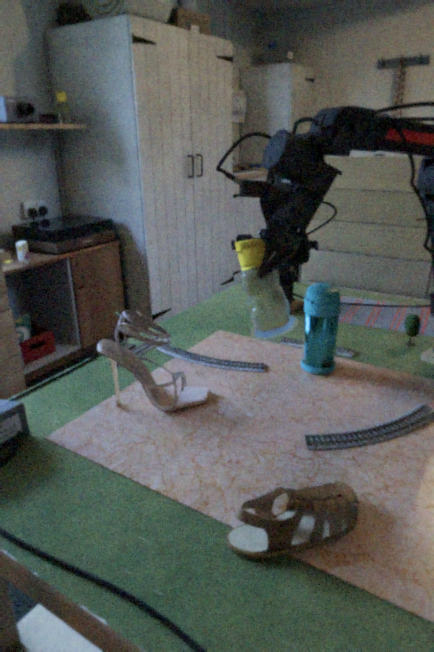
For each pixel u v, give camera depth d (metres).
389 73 4.026
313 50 4.293
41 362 2.487
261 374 0.971
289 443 0.754
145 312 2.879
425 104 0.680
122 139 2.541
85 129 2.660
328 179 0.731
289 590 0.515
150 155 2.578
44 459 0.733
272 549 0.551
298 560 0.551
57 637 0.966
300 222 0.756
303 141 0.705
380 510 0.618
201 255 3.177
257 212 3.793
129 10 2.404
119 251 2.829
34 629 0.982
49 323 2.759
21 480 0.689
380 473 0.684
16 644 0.943
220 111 3.043
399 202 1.659
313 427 0.794
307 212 0.750
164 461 0.719
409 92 3.992
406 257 1.706
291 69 3.992
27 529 0.602
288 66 3.995
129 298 2.915
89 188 2.793
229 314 1.304
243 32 4.185
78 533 0.595
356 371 0.976
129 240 2.755
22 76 2.547
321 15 4.164
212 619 0.486
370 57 4.064
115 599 0.509
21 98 2.243
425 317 1.249
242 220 3.619
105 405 0.871
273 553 0.550
